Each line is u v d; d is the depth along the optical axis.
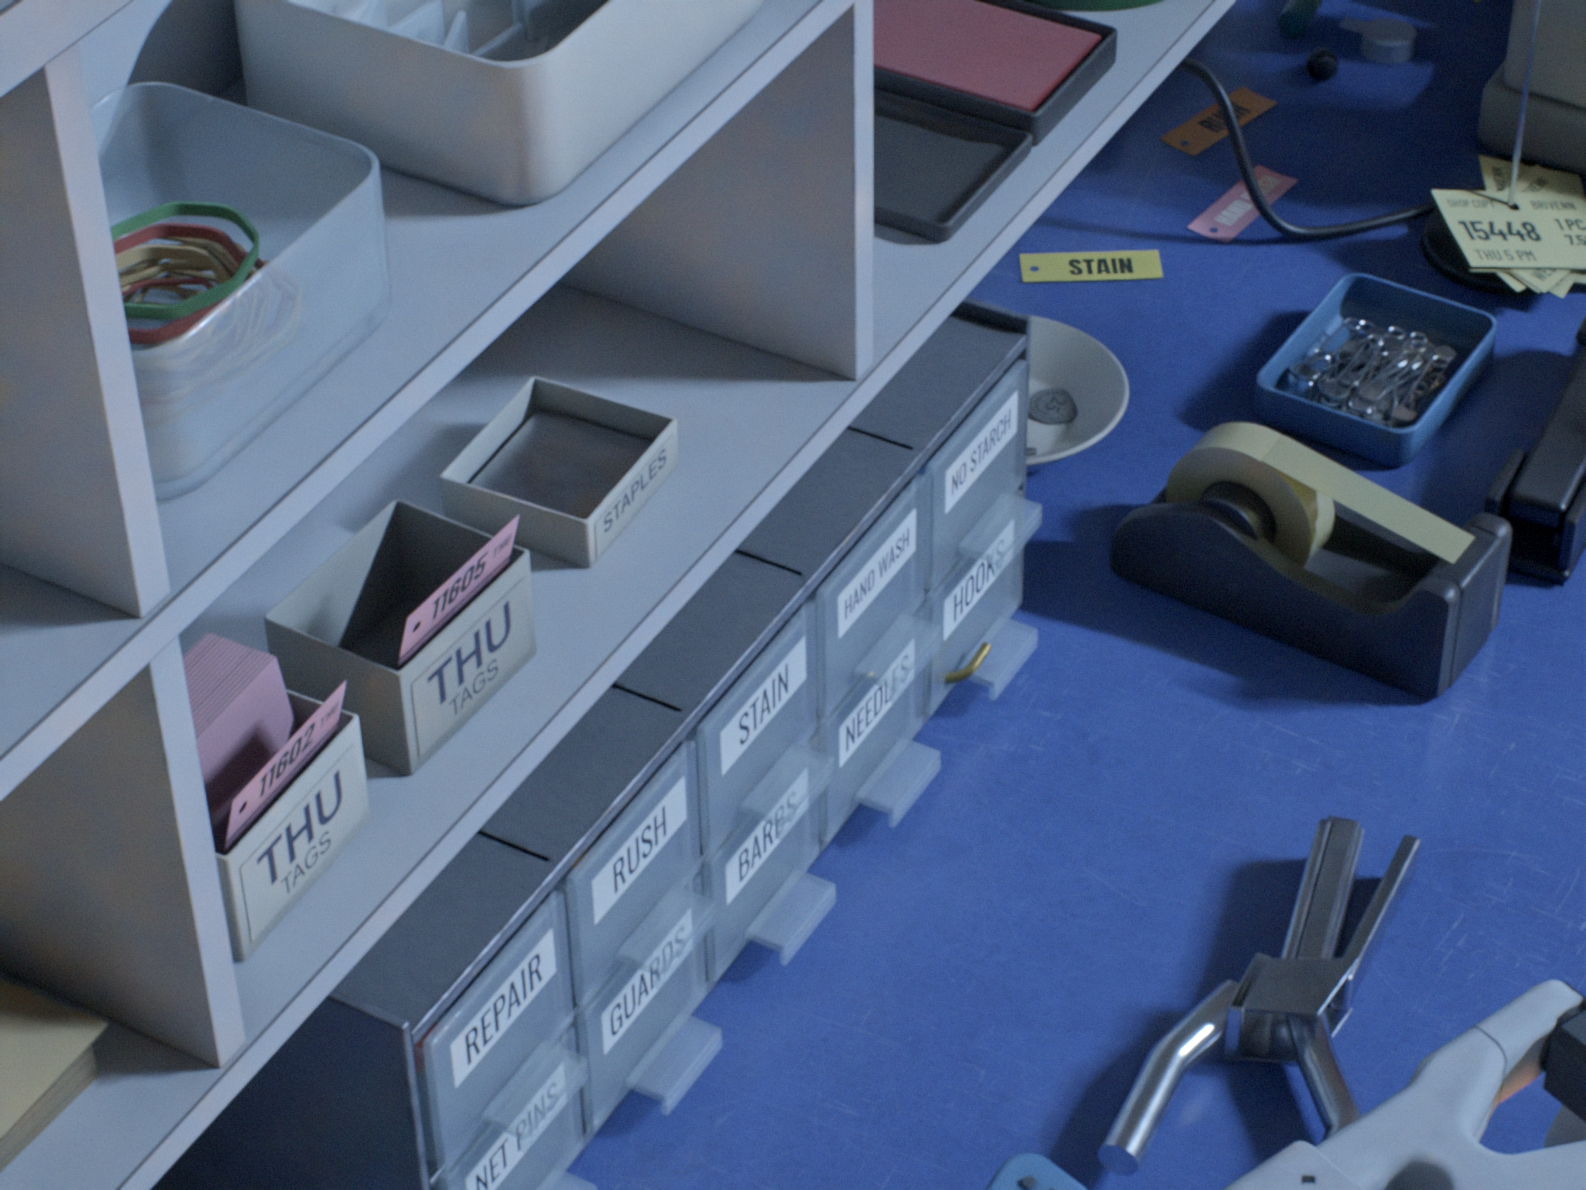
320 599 1.102
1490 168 1.648
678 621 1.232
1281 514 1.416
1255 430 1.420
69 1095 0.983
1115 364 1.535
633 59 1.037
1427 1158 0.888
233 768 1.029
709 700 1.203
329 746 1.034
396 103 1.019
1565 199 1.638
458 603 1.081
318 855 1.046
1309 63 1.748
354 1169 1.141
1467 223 1.607
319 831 1.042
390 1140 1.119
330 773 1.037
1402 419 1.520
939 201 1.315
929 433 1.312
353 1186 1.147
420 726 1.078
